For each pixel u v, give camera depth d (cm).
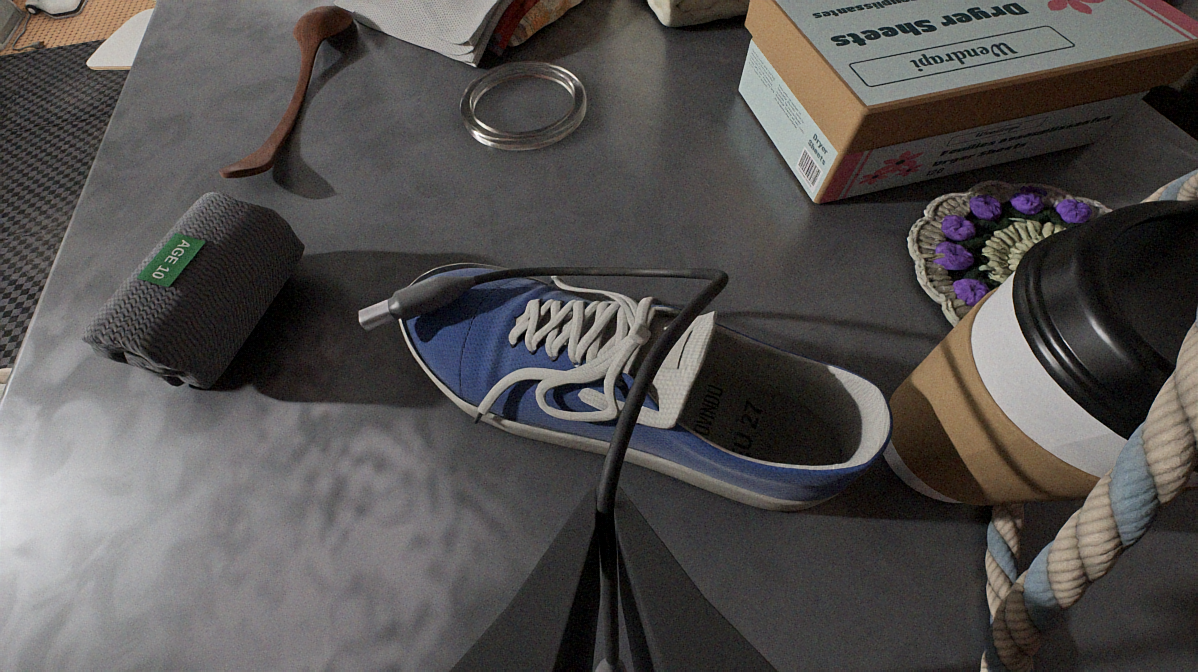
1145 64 21.8
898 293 22.6
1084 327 9.9
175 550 17.9
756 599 16.6
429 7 33.7
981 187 25.0
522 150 28.4
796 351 21.3
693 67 31.9
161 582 17.4
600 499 9.7
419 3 34.0
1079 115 24.5
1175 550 16.9
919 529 17.5
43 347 22.5
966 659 15.6
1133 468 8.8
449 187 27.0
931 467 15.7
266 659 16.0
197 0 38.4
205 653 16.2
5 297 144.3
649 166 27.4
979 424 12.9
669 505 18.2
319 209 26.5
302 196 27.0
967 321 13.5
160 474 19.4
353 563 17.4
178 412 20.7
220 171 25.2
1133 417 9.5
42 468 19.6
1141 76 22.5
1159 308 9.9
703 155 27.7
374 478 18.9
